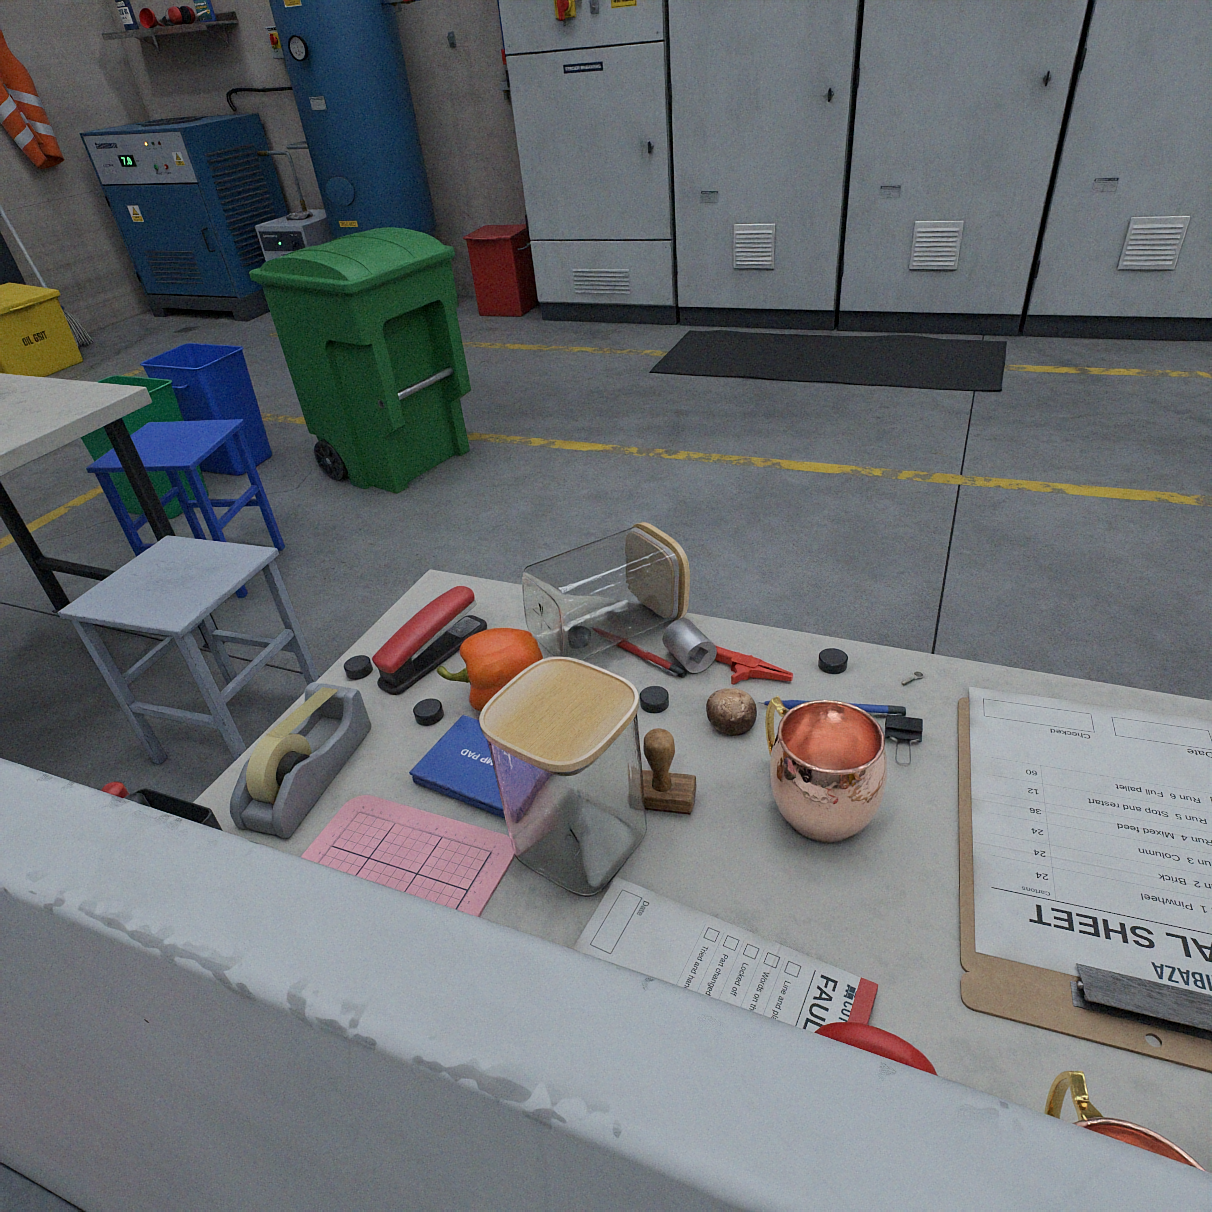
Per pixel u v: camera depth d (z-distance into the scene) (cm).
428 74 459.2
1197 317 350.2
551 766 57.9
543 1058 12.1
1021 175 345.6
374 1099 14.1
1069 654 204.4
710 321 433.5
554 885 68.8
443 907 14.4
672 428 334.7
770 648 91.2
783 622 224.8
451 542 276.1
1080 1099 45.7
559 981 13.0
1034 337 379.0
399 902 14.5
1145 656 201.5
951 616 220.5
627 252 426.9
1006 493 269.5
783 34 349.7
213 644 213.2
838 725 72.0
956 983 59.2
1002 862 66.5
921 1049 55.8
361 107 423.7
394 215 454.3
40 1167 41.6
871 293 392.9
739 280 413.0
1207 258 337.9
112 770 201.4
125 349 494.6
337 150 434.2
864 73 346.5
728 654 88.8
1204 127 316.4
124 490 307.2
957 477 280.8
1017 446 295.1
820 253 391.7
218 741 206.3
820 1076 11.6
